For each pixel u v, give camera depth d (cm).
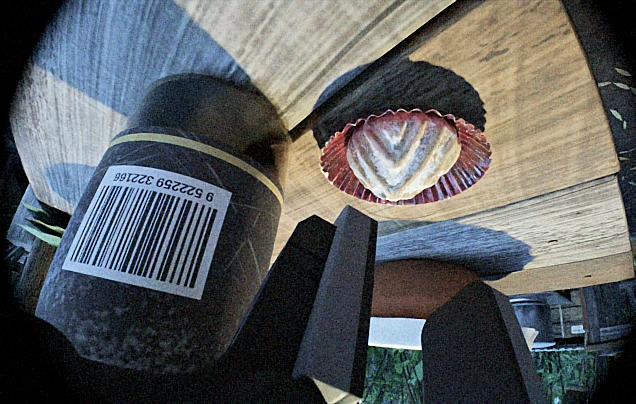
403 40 8.7
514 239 19.6
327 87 9.9
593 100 8.6
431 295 20.9
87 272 6.1
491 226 18.1
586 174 12.1
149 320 6.0
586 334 226.8
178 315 6.4
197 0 7.4
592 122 9.4
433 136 10.1
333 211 18.8
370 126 10.7
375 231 5.3
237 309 7.7
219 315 7.1
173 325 6.3
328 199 17.3
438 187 13.3
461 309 6.1
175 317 6.3
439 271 23.6
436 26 7.7
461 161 11.9
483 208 16.1
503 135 10.8
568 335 252.8
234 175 8.5
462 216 17.8
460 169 12.1
